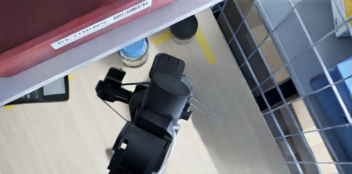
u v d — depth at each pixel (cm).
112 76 101.4
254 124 134.1
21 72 79.6
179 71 96.9
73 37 72.7
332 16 135.6
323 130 125.1
